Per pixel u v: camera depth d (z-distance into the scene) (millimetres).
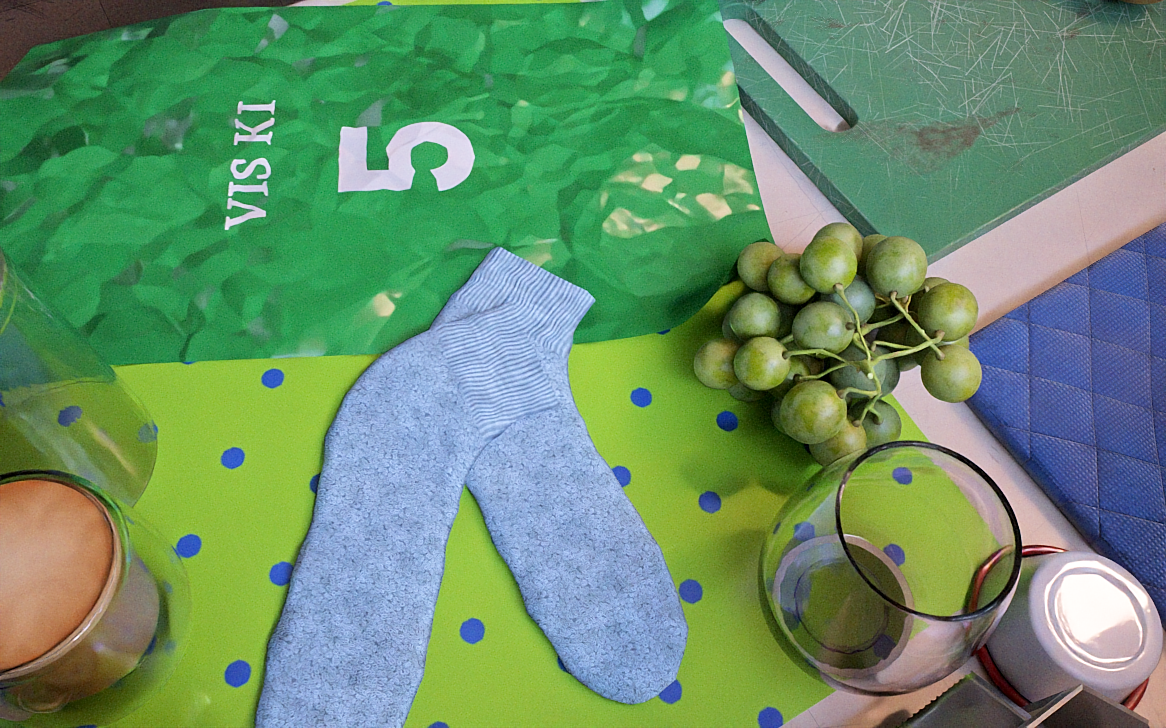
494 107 562
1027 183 545
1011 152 556
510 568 422
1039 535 452
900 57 590
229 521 429
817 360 458
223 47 572
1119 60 601
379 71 570
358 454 440
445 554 423
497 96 566
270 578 418
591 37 596
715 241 523
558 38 594
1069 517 453
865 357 420
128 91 550
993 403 473
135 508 430
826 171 540
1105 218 553
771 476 457
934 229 524
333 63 571
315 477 442
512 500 434
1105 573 409
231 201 516
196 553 421
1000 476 466
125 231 502
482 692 400
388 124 550
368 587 410
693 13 589
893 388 446
